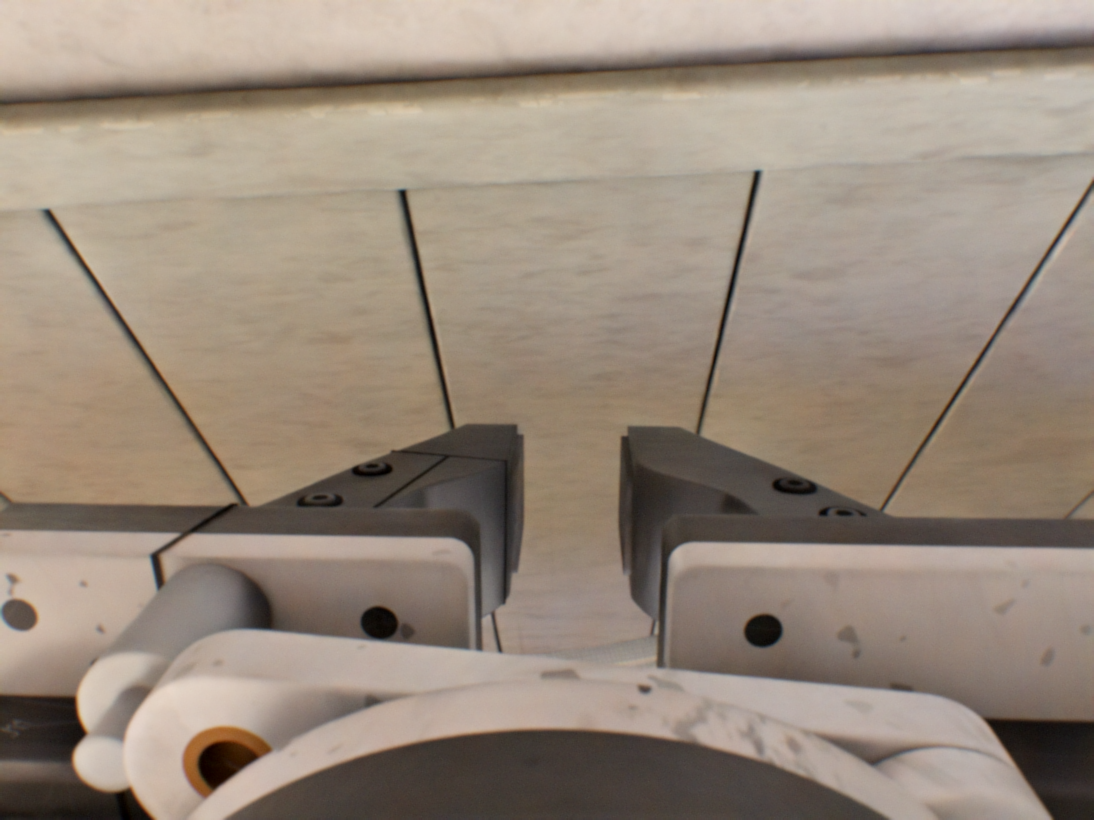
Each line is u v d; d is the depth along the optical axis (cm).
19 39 20.7
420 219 25.2
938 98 21.7
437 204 24.8
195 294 27.5
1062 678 7.1
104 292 27.6
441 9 20.5
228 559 7.1
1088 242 27.2
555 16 20.8
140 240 25.4
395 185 23.3
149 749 5.5
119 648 6.0
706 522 7.7
